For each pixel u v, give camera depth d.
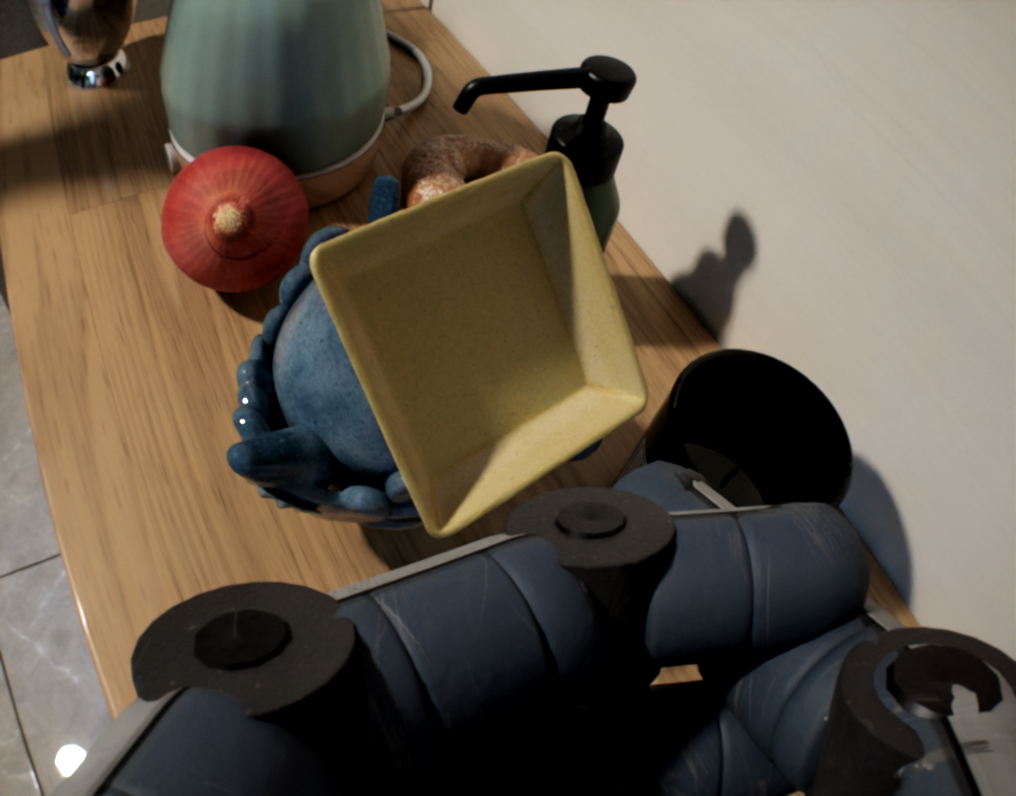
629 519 0.072
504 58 0.492
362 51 0.345
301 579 0.295
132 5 0.409
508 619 0.060
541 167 0.216
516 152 0.425
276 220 0.319
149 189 0.397
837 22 0.268
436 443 0.222
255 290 0.370
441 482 0.222
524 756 0.072
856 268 0.308
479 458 0.228
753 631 0.068
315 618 0.057
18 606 0.832
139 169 0.405
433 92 0.487
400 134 0.456
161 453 0.313
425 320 0.216
